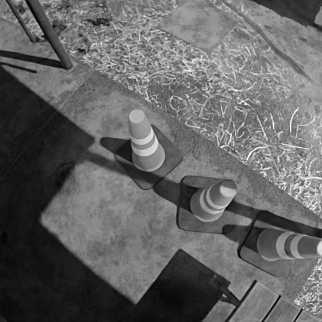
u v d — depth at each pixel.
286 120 1.295
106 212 1.163
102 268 1.081
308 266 1.046
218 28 1.505
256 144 1.256
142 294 1.040
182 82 1.382
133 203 1.174
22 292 1.037
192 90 1.364
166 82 1.384
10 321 0.982
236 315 0.624
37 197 1.192
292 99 1.337
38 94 1.387
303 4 1.621
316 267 1.046
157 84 1.382
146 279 1.062
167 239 1.118
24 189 1.206
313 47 1.468
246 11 1.574
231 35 1.494
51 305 1.020
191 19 1.536
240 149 1.250
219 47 1.461
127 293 1.042
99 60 1.453
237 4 1.599
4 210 1.172
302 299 1.000
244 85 1.369
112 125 1.303
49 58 1.474
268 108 1.320
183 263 1.082
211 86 1.370
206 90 1.362
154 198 1.179
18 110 1.359
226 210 1.130
